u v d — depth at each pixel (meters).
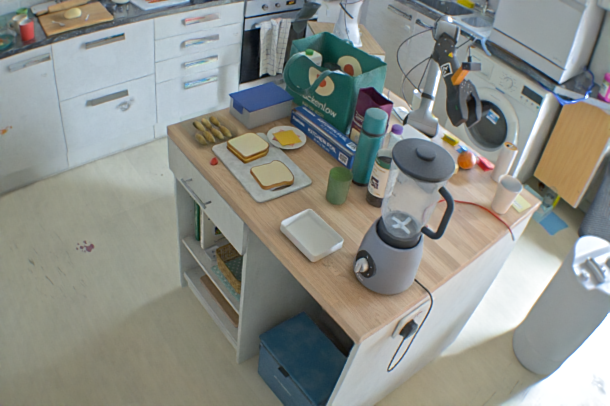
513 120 2.650
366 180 1.524
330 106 1.751
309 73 1.777
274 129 1.713
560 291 1.796
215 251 1.911
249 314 1.799
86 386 1.840
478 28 2.882
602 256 1.795
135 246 2.462
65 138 2.663
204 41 2.825
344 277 1.264
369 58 1.746
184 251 2.144
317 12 3.219
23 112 2.390
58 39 2.258
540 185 3.159
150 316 2.156
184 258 2.173
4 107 2.295
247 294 1.700
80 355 1.948
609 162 2.472
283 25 3.015
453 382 2.001
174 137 1.671
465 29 2.825
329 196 1.498
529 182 3.201
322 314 2.187
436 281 1.274
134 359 1.976
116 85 2.674
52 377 1.841
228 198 1.470
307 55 1.794
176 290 2.284
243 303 1.722
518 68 2.568
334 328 2.140
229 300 1.865
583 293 1.666
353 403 1.611
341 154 1.609
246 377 1.974
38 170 2.725
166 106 2.987
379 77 1.687
